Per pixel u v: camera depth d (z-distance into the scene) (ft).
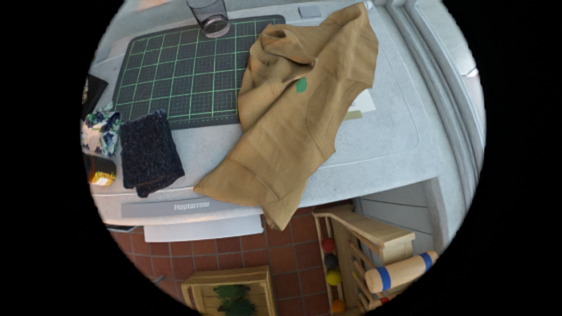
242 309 2.767
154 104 1.211
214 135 1.145
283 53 1.308
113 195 1.013
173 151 1.056
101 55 1.392
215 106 1.200
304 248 3.307
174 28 1.449
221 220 1.039
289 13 1.491
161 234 1.005
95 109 1.164
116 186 1.034
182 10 1.899
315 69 1.261
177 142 1.131
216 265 3.197
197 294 2.836
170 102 1.214
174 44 1.387
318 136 1.070
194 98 1.221
